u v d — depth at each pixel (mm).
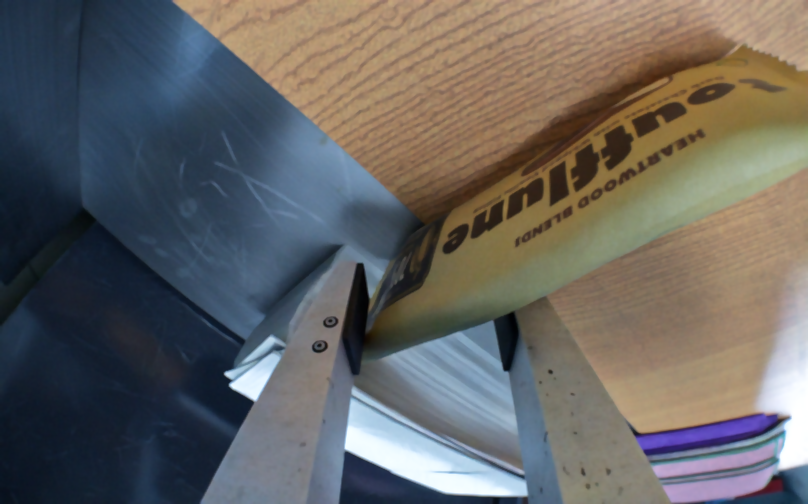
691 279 124
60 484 168
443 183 131
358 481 342
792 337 123
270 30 105
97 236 261
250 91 126
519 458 191
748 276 113
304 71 113
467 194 132
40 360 194
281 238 186
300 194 159
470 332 196
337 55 106
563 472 57
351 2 93
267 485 57
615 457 58
